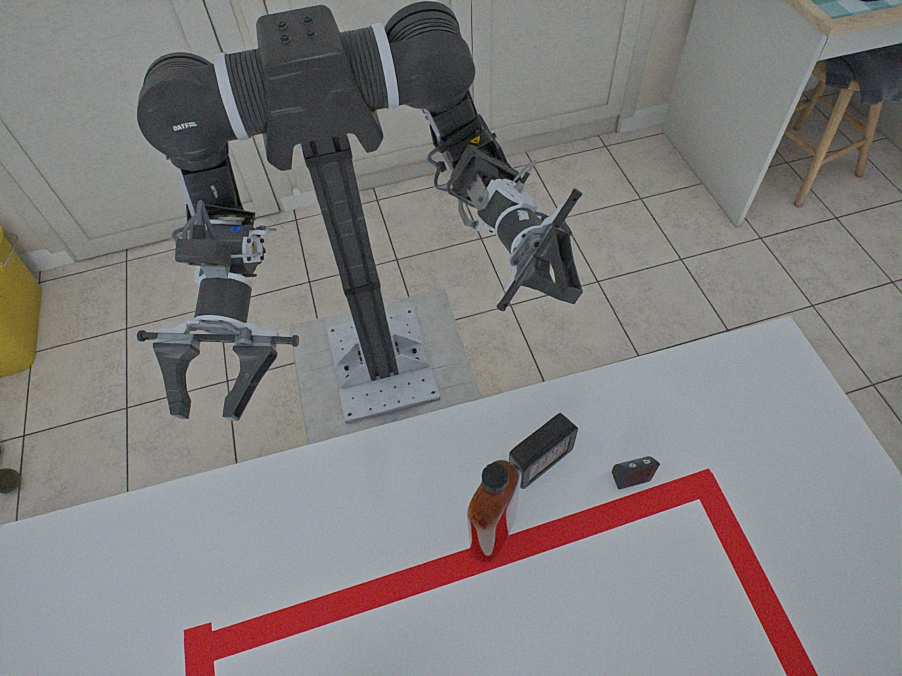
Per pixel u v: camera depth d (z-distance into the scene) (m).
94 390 1.918
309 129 0.785
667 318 1.986
